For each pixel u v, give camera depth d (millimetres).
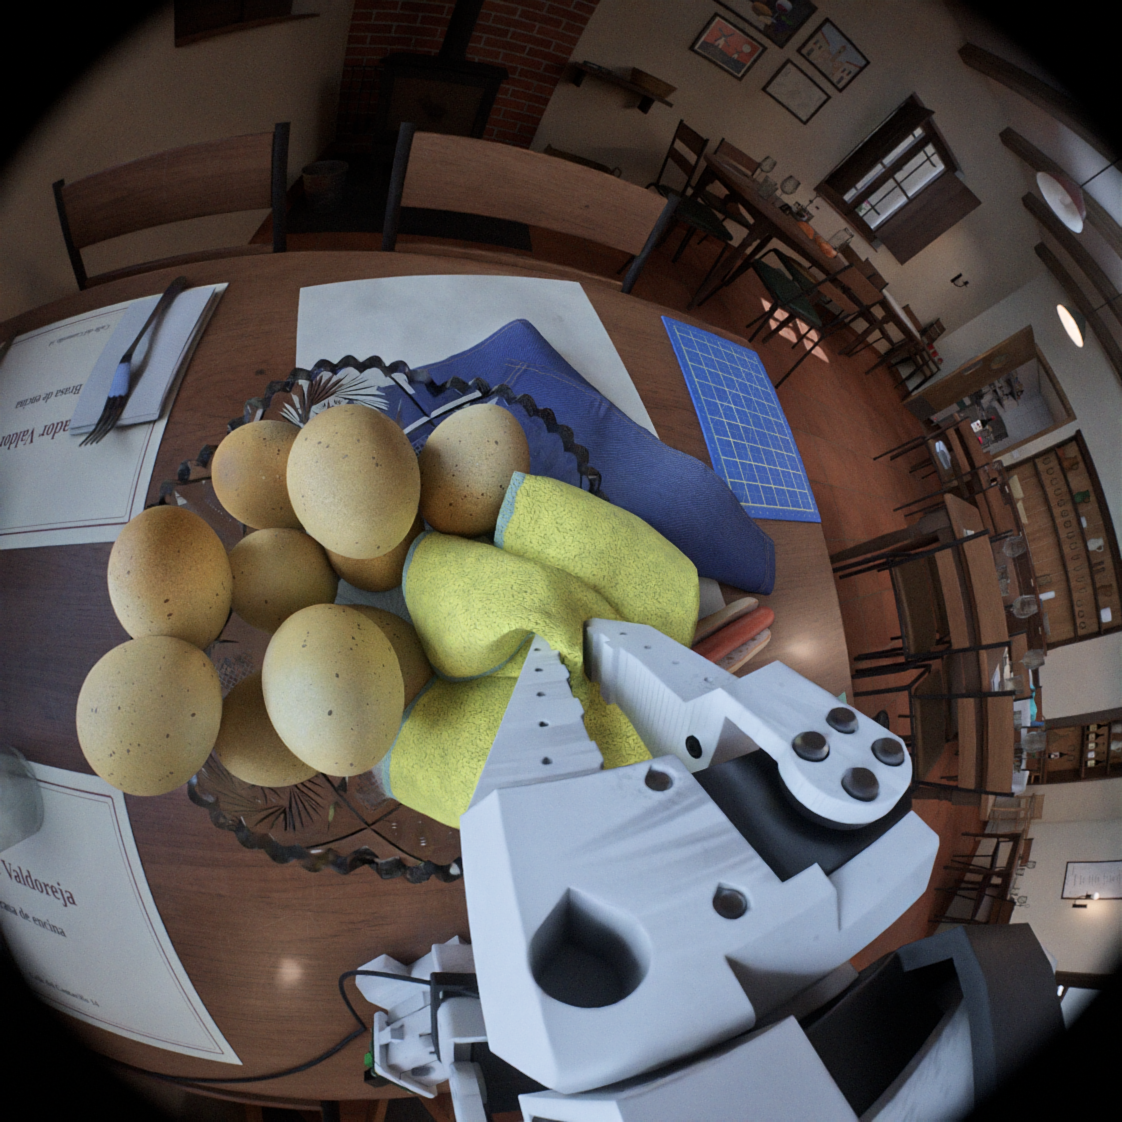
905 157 1200
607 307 380
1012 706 591
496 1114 404
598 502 140
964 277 2084
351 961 137
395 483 98
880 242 2092
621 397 342
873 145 1155
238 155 170
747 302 2230
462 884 185
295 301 243
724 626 292
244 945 111
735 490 364
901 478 2594
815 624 368
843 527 1826
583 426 284
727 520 312
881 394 3118
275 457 107
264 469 104
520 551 129
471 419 130
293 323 238
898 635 1860
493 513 133
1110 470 1333
